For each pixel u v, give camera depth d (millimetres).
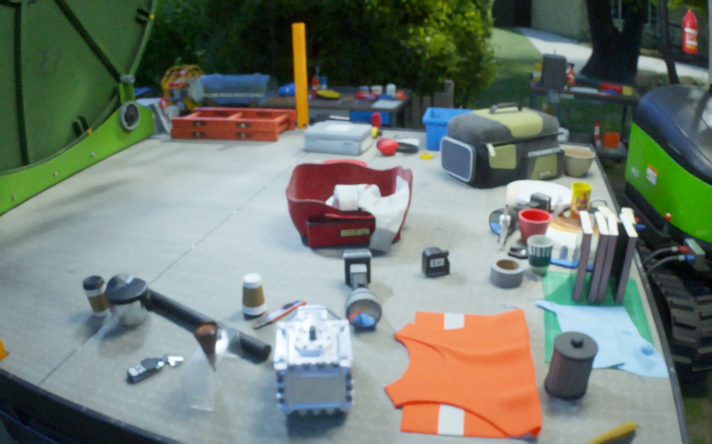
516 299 1430
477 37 6909
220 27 8099
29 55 2187
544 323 1315
